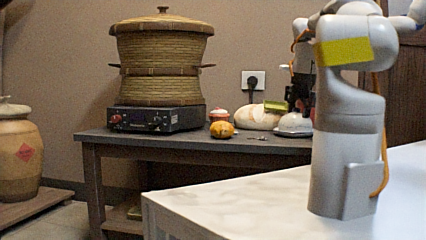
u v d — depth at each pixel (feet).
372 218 1.654
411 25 3.533
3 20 5.832
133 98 4.098
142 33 3.932
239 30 5.093
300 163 3.617
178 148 3.736
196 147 3.695
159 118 3.867
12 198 5.062
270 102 4.649
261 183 2.274
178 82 4.147
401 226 1.531
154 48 3.969
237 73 5.185
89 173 4.057
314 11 4.854
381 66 1.591
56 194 5.681
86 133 3.996
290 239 1.451
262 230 1.550
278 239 1.453
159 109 3.902
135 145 3.824
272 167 3.677
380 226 1.549
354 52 1.547
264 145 3.562
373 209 1.699
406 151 3.243
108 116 4.031
